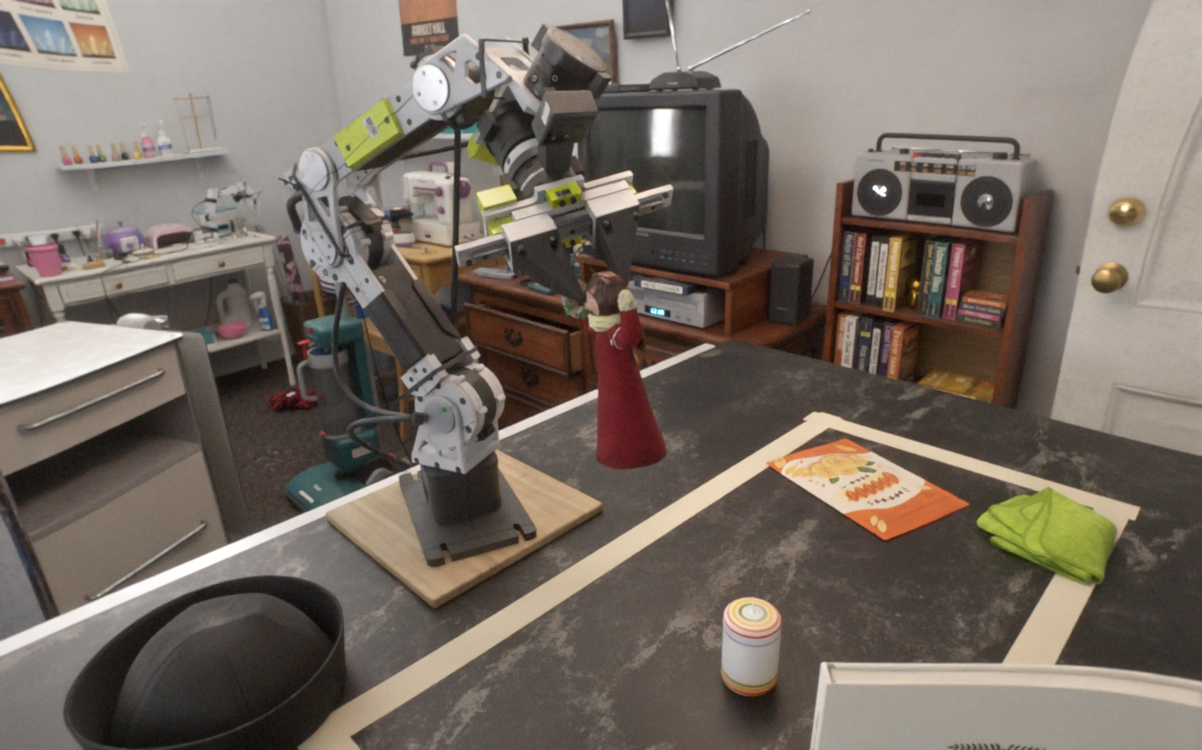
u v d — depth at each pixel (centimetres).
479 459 85.2
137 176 334.4
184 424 169.4
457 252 59.9
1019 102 169.6
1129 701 42.8
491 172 319.1
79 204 320.5
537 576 78.8
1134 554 77.3
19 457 132.0
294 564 82.5
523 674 65.6
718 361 137.7
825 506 89.5
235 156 364.7
